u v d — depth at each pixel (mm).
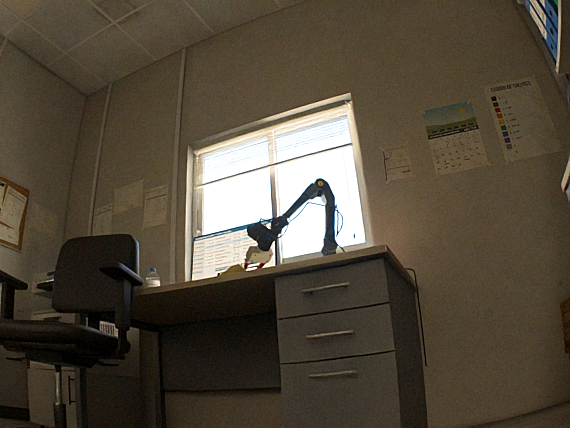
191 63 3454
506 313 1941
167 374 2505
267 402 2299
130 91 3686
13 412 2481
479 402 1852
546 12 1218
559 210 1965
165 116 3362
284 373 1535
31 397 2276
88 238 1944
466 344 1979
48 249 3262
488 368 1892
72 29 3137
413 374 1681
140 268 2969
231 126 3034
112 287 1802
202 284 1749
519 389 1784
